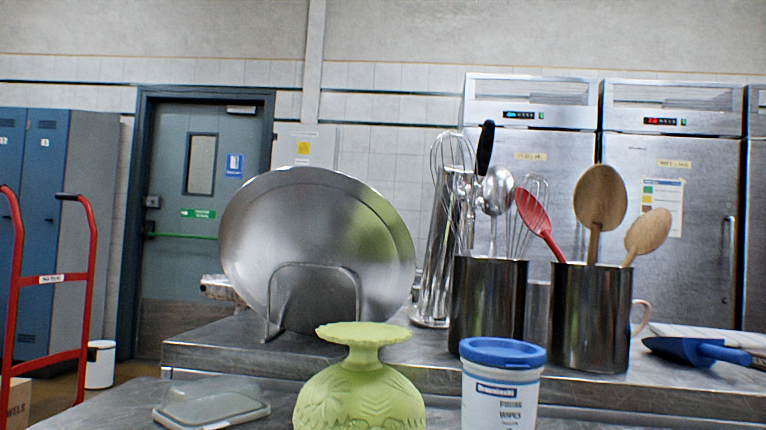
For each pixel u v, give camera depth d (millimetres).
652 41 3397
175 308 3739
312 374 711
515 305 746
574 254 2517
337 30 3627
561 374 695
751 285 2423
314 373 711
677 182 2484
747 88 2489
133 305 3729
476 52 3516
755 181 2448
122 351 3648
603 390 670
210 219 3750
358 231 727
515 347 518
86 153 3350
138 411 580
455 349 766
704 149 2481
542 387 678
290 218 730
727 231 2449
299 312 812
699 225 2463
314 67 3563
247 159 3746
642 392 665
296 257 762
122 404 598
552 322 764
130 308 3693
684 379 706
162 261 3771
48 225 3143
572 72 3433
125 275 3677
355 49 3605
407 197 3501
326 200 709
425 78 3534
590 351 712
